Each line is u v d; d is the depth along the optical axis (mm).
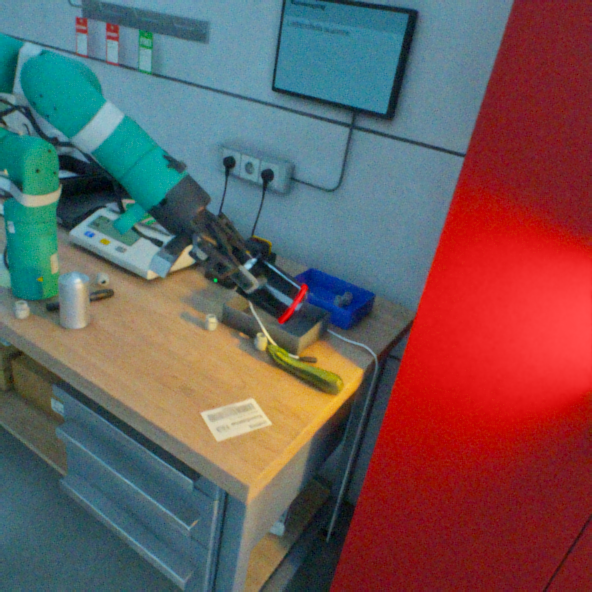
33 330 917
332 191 1405
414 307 1396
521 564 925
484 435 883
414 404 940
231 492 711
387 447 1006
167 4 1520
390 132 1280
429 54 1173
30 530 1464
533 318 776
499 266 779
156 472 885
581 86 652
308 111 1383
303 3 1262
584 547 849
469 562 986
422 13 1154
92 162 604
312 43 1282
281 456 754
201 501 838
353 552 1152
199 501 842
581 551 854
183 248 653
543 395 805
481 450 895
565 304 745
